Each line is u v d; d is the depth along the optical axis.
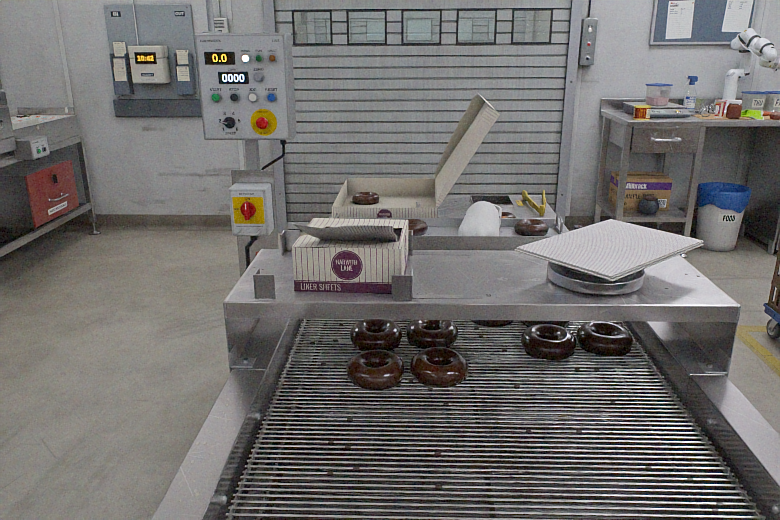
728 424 0.833
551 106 4.609
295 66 4.577
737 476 0.809
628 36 4.495
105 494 2.133
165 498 0.702
